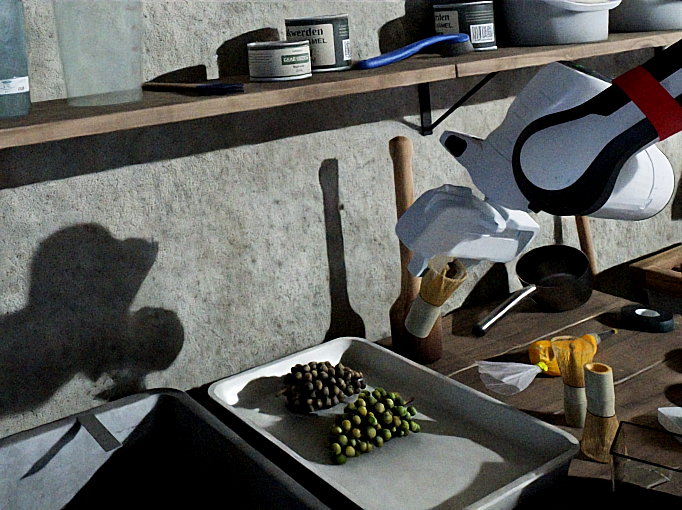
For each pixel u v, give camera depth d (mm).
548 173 747
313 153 1319
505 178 877
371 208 1374
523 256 1484
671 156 1803
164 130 1188
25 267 1078
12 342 1065
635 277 1489
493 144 895
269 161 1276
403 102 1420
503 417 1029
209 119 1226
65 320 1102
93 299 1123
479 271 1494
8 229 1068
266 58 1095
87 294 1119
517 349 1274
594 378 967
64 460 1031
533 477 879
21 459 1006
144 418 1089
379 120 1391
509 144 879
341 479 960
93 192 1129
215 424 1008
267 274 1266
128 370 1144
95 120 875
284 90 999
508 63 1199
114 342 1135
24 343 1073
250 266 1251
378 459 996
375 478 957
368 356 1247
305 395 1123
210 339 1211
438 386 1124
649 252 1749
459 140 945
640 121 707
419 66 1150
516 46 1376
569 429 1035
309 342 1300
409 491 927
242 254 1245
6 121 890
